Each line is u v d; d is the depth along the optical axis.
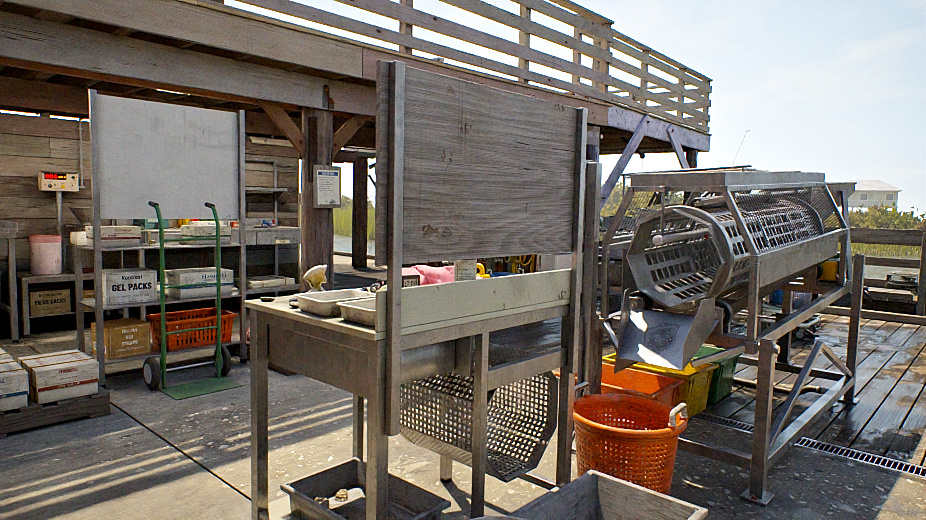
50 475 2.537
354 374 1.589
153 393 3.637
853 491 2.551
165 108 3.868
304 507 1.842
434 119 1.534
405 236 1.491
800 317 2.905
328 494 2.017
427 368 1.719
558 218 1.979
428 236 1.549
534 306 1.917
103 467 2.623
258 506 1.901
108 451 2.790
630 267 2.740
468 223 1.658
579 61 8.254
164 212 3.912
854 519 2.317
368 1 4.845
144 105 3.776
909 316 6.520
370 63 4.909
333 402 3.544
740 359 4.199
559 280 2.011
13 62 3.616
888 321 6.650
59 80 6.054
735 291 3.511
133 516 2.224
